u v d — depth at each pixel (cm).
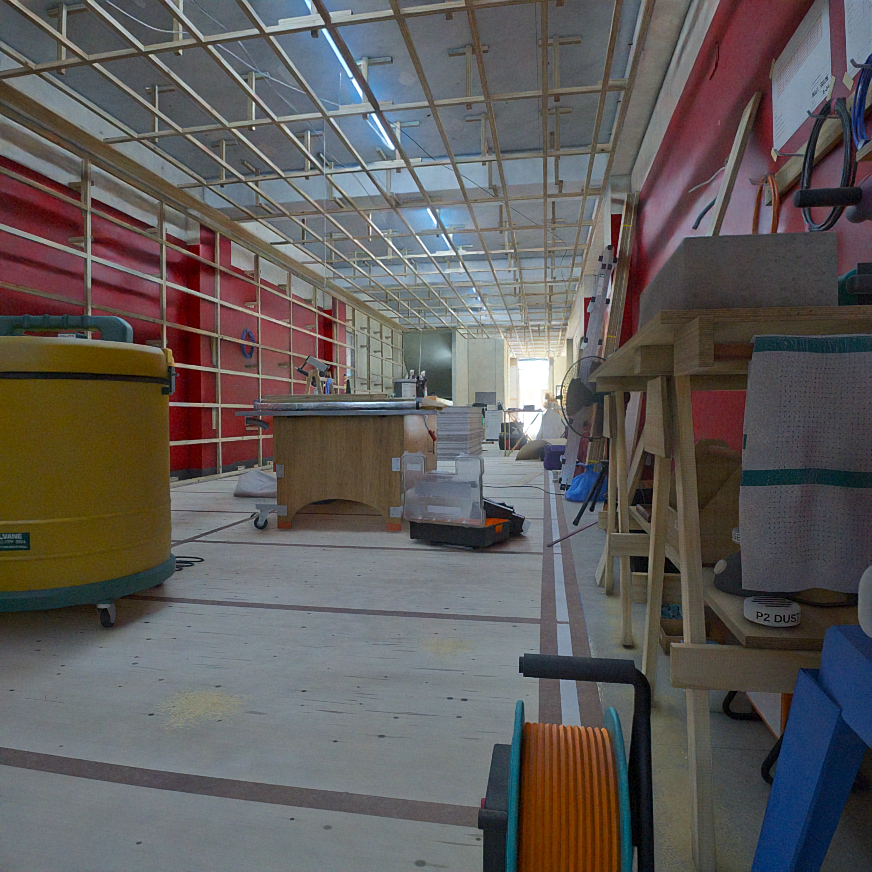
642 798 61.2
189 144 521.8
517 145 532.4
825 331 83.0
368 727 118.8
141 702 128.6
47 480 163.5
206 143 520.7
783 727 98.4
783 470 68.2
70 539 166.5
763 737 112.7
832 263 74.6
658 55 342.6
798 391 67.9
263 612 190.0
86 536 169.1
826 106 142.1
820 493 68.3
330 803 94.7
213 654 155.8
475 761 106.6
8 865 79.4
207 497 465.4
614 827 57.2
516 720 65.4
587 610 190.4
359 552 274.6
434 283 950.9
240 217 606.7
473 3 288.4
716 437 265.0
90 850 83.0
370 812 92.5
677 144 335.5
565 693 132.7
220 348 632.7
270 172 584.8
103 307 454.0
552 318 1347.3
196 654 155.7
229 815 91.5
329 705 128.1
